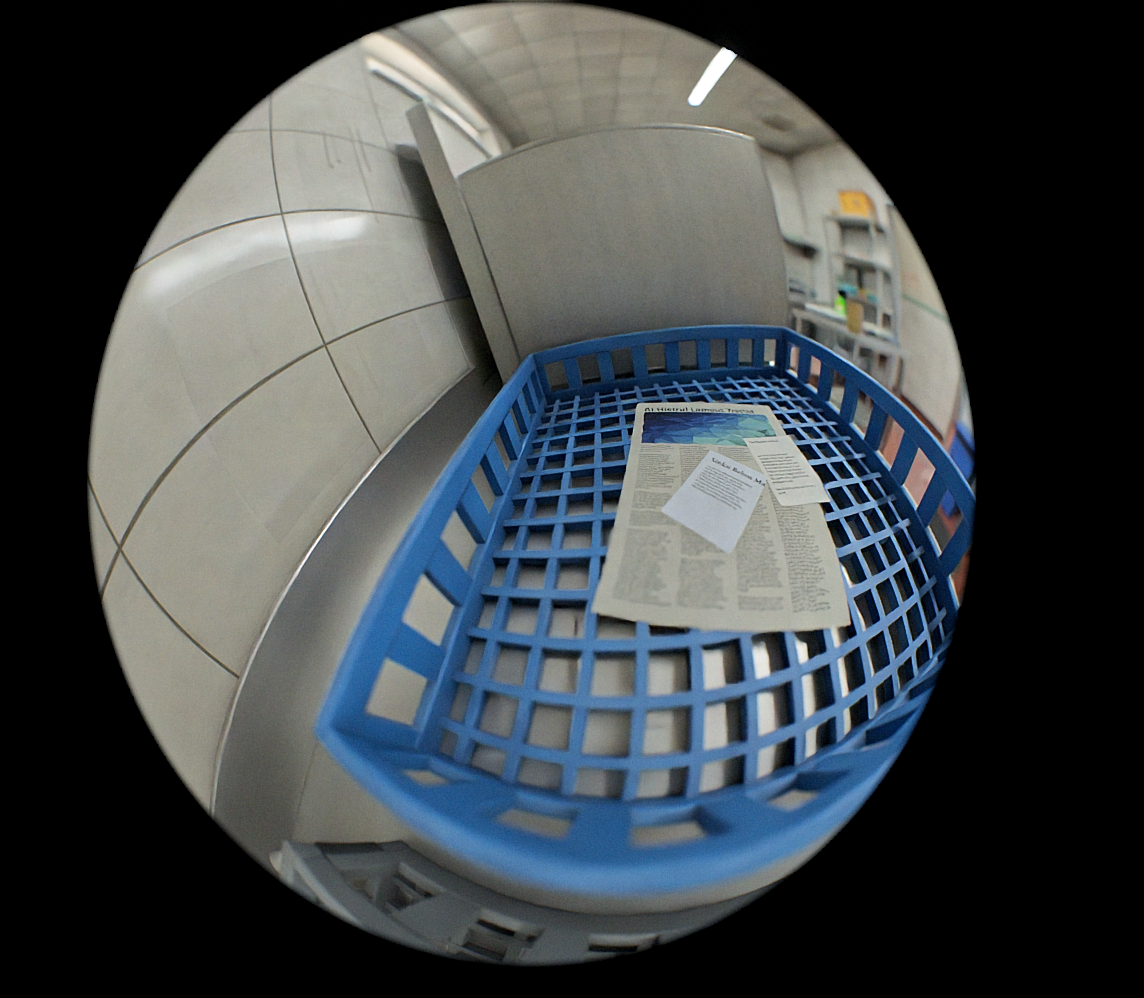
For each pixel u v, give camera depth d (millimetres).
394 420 317
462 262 375
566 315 415
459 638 167
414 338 353
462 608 179
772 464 184
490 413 253
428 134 180
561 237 324
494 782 83
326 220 153
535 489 282
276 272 119
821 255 812
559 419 406
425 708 123
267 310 125
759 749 52
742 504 172
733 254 248
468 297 515
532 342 462
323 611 177
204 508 83
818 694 53
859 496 109
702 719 84
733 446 223
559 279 375
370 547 250
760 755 53
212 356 78
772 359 334
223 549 97
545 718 126
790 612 96
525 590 192
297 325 165
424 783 96
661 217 256
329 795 68
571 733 106
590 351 383
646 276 334
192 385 63
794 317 1651
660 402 347
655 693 116
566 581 202
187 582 54
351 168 143
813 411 204
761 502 164
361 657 91
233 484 113
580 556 200
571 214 292
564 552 208
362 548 239
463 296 497
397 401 322
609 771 88
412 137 224
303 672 135
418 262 345
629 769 79
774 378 294
